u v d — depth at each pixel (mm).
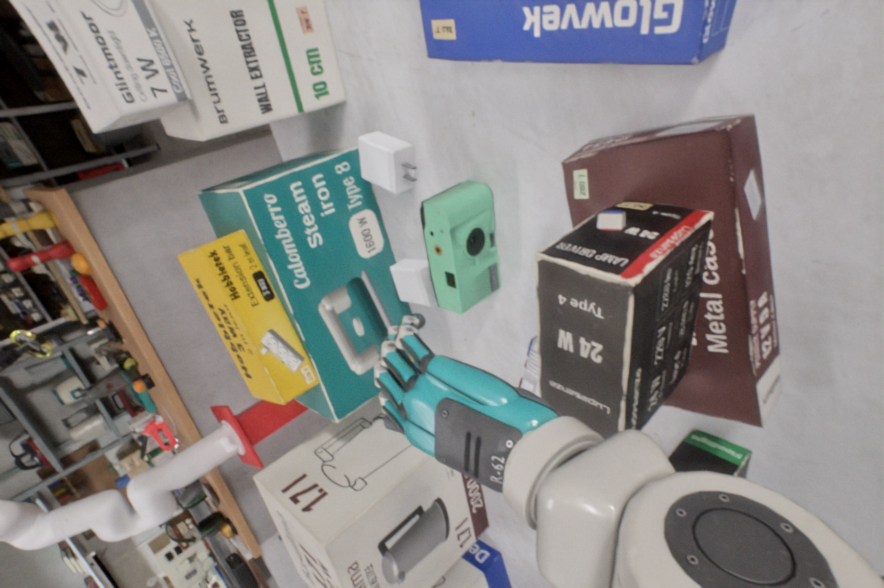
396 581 668
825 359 343
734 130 288
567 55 332
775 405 381
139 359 1954
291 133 687
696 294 329
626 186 339
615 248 284
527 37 346
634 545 144
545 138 415
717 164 294
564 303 293
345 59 544
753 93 304
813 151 297
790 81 291
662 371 326
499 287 526
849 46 273
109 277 1702
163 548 4359
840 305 323
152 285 1817
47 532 1430
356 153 590
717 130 287
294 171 545
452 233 455
